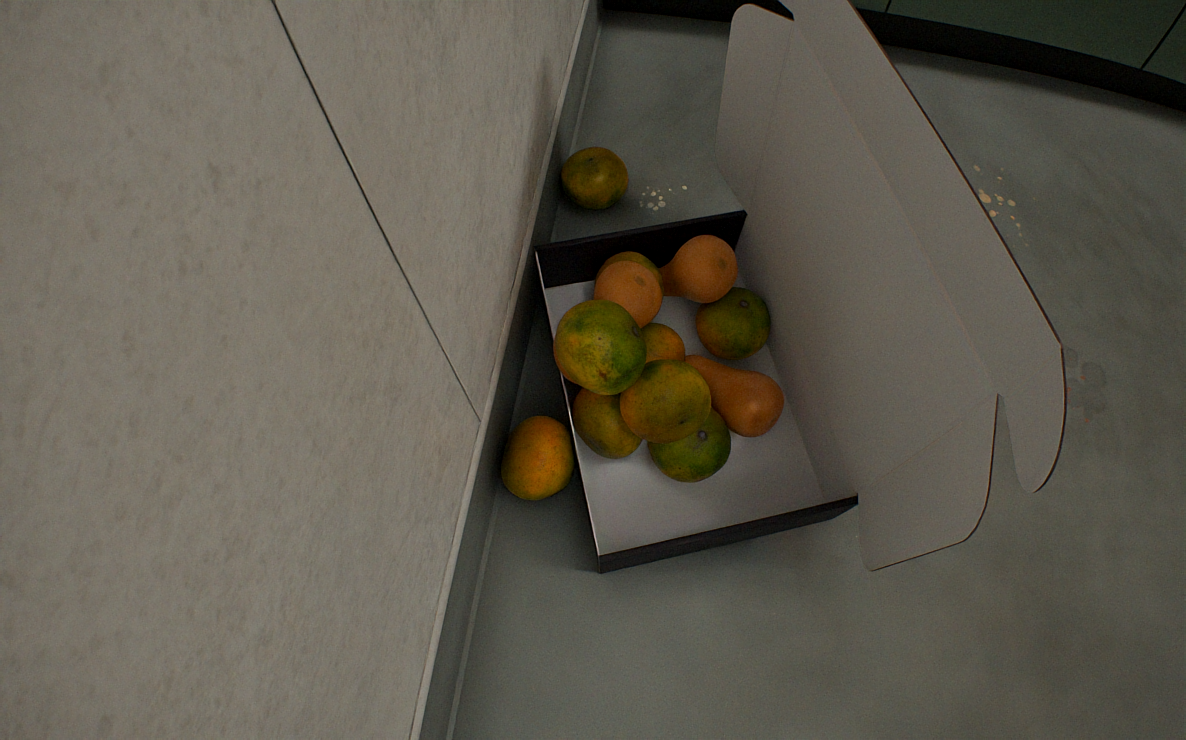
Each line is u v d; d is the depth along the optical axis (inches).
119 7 4.68
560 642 21.47
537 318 27.07
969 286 12.30
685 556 22.81
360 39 9.13
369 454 11.75
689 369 20.23
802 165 19.45
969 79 34.62
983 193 30.71
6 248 4.06
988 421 12.57
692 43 35.22
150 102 5.32
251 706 8.27
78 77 4.44
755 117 21.84
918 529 15.29
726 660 21.26
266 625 8.58
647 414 19.77
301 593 9.59
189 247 6.22
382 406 12.10
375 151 10.16
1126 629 21.46
